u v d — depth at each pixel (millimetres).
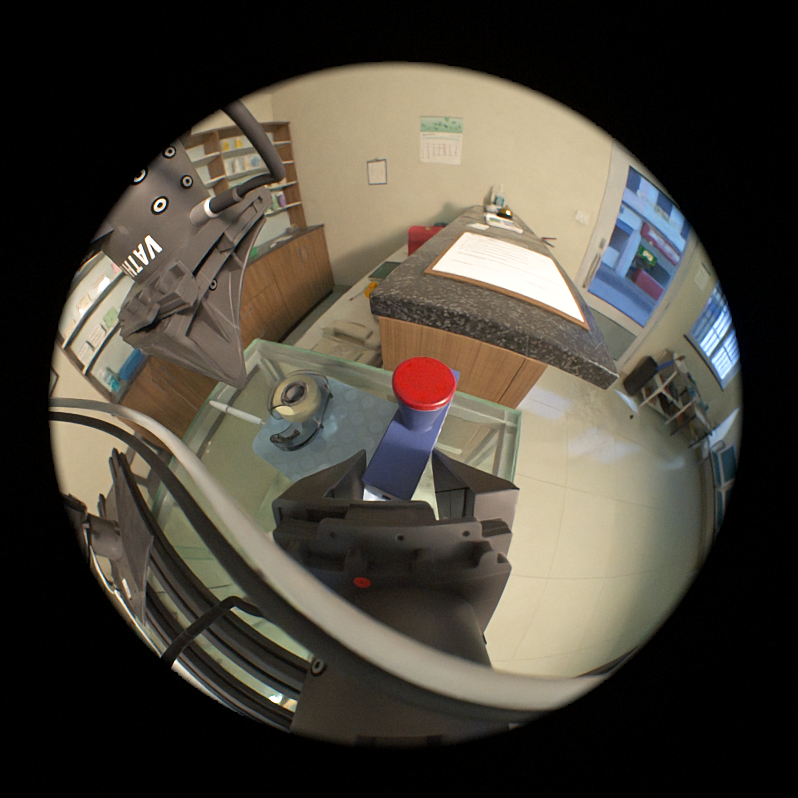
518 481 1097
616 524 816
